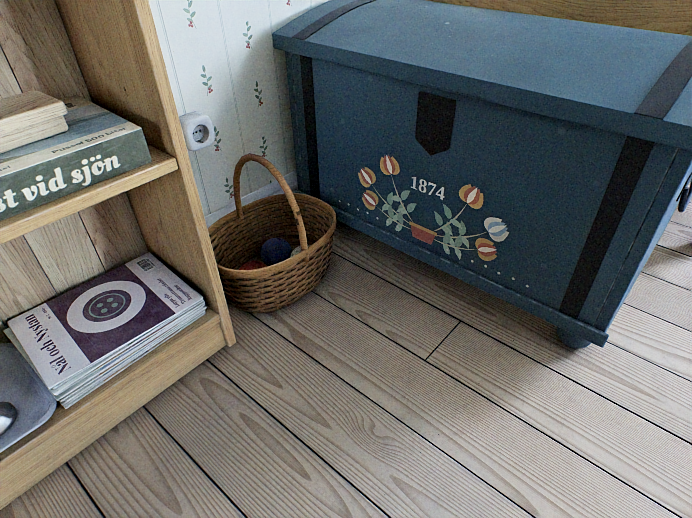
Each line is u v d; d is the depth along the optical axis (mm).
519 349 956
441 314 1039
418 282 1122
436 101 844
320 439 808
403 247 1091
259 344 978
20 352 787
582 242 794
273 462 778
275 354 957
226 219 1096
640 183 686
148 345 831
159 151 711
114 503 730
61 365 754
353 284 1122
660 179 666
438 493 733
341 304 1069
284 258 1126
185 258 882
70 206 605
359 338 988
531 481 746
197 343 909
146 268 944
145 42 590
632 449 785
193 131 980
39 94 641
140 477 762
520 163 797
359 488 741
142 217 930
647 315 1025
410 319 1028
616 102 651
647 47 744
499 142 804
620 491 731
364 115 979
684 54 706
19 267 822
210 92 999
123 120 669
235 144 1108
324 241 1027
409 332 999
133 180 657
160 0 843
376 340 983
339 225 1317
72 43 738
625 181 697
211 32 944
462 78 769
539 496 728
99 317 838
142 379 837
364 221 1145
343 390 886
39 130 613
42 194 588
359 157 1051
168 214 828
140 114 702
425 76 814
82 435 786
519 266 906
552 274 865
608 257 776
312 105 1066
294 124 1145
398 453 786
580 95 676
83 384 763
